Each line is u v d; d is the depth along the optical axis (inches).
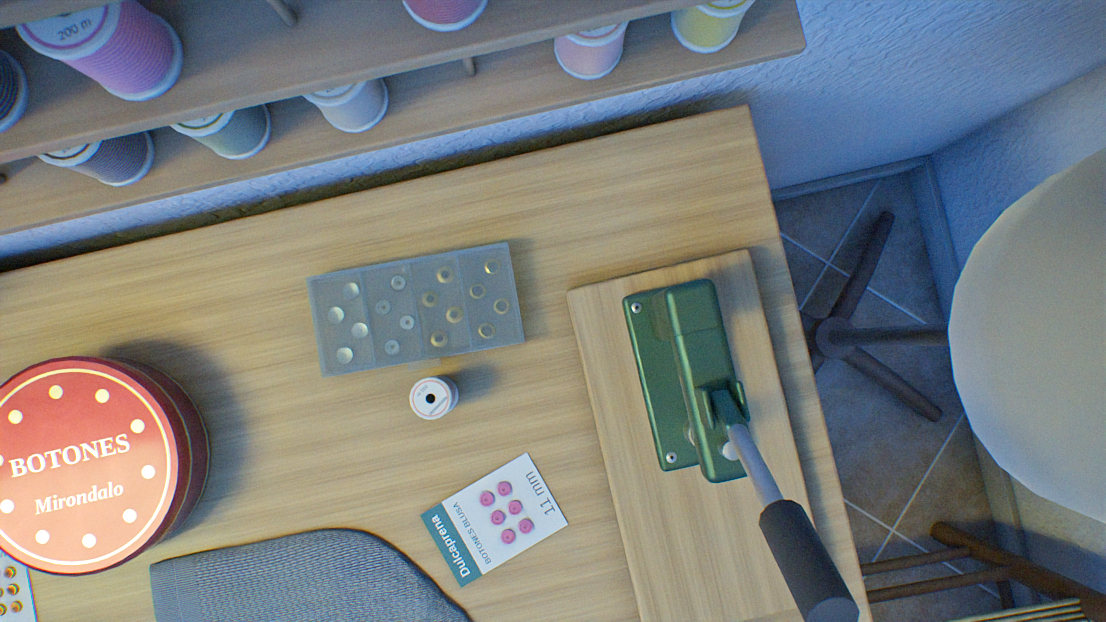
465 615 28.02
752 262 28.38
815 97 33.32
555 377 28.26
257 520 28.11
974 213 55.29
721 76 27.21
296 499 28.13
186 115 12.44
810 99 33.47
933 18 26.16
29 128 12.34
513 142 29.53
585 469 28.17
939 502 61.39
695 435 22.60
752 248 28.39
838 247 61.96
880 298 61.85
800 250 61.96
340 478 28.15
